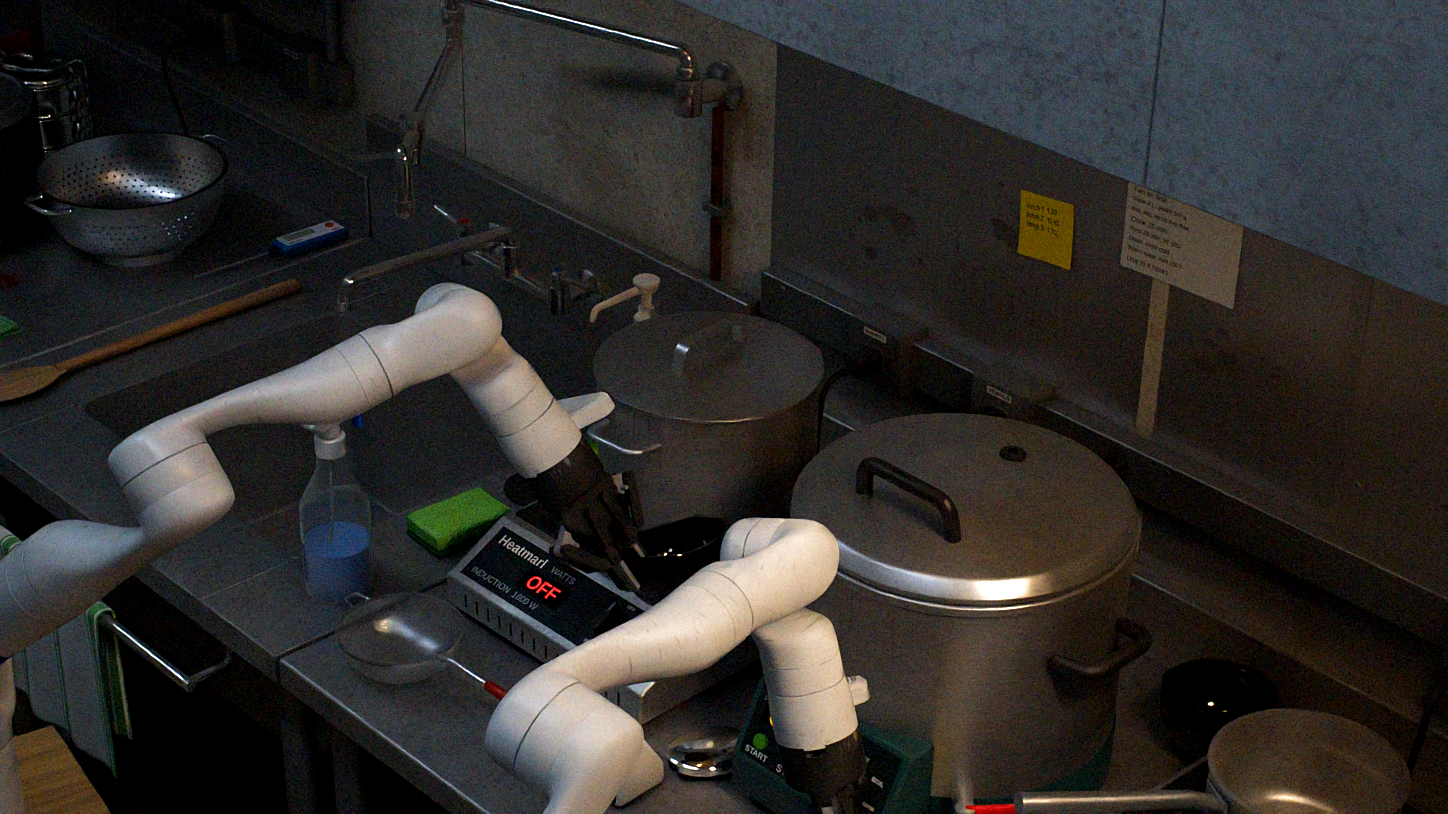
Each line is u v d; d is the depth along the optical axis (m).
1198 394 2.740
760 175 3.152
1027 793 2.306
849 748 2.252
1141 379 2.793
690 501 2.806
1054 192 2.795
